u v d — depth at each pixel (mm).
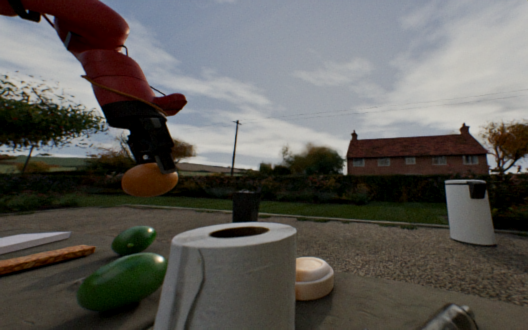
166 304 138
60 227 2588
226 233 199
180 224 2654
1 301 238
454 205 2008
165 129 330
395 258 1474
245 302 135
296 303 215
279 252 156
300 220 3054
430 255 1550
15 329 192
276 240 156
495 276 1224
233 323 131
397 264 1360
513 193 3187
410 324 187
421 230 2445
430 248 1727
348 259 1444
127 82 340
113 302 199
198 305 131
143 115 340
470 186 1917
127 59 355
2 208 4266
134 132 337
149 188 322
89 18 327
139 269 212
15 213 3797
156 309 209
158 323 140
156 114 356
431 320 158
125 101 331
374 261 1410
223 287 133
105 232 2256
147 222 2798
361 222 2943
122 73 341
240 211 2617
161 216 3315
